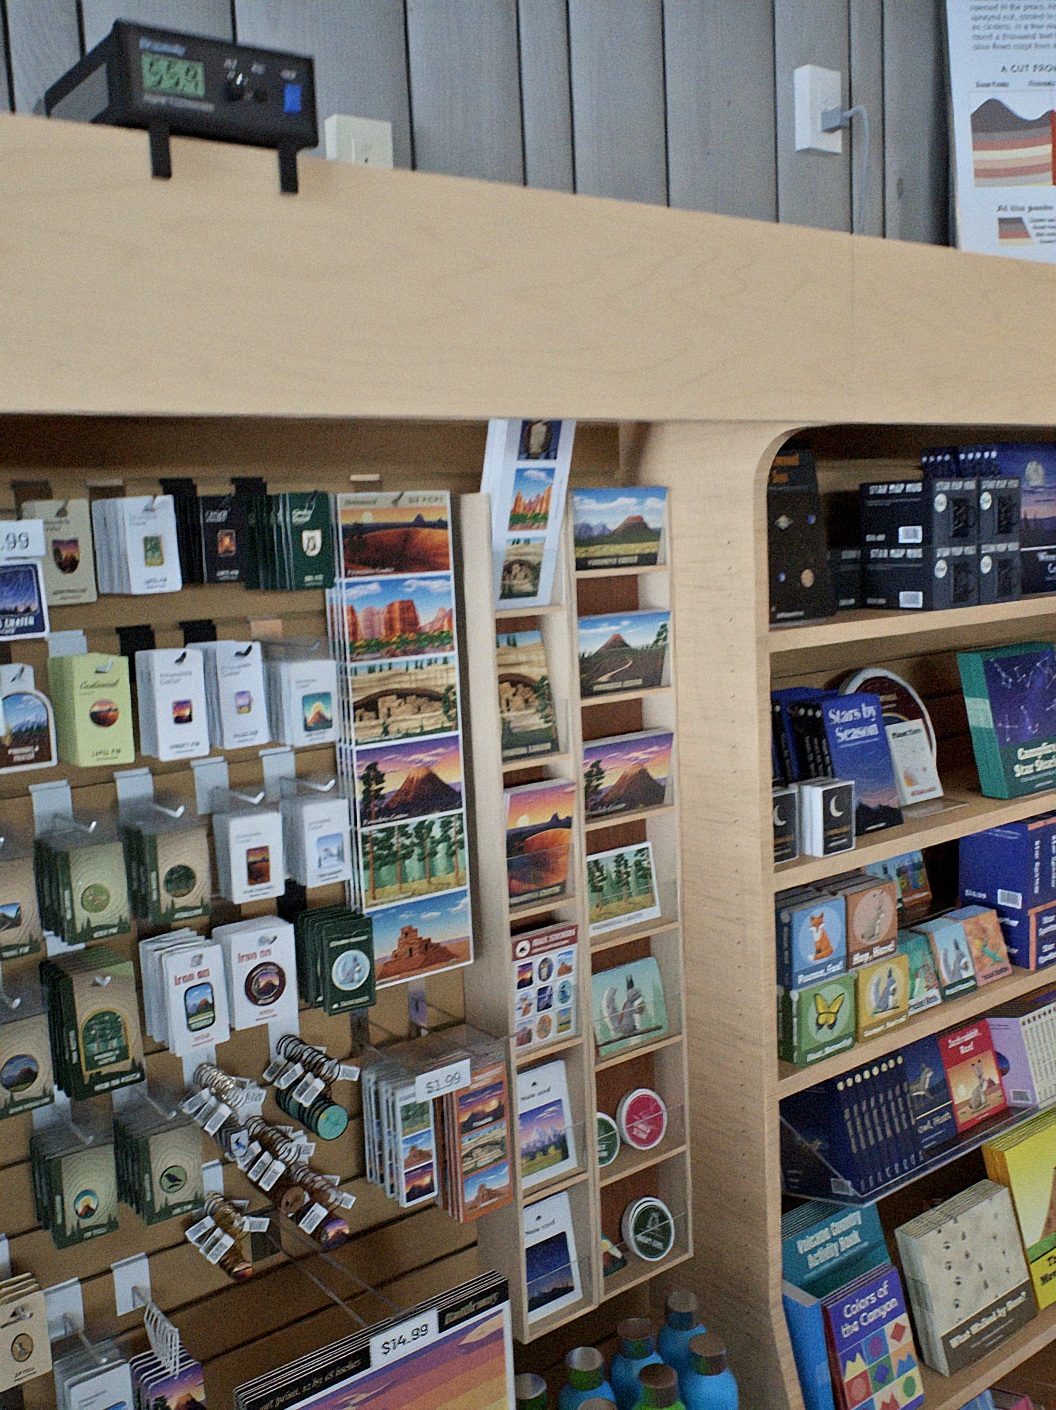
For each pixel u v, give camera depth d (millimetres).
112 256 968
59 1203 1296
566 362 1229
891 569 1887
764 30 1928
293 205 1051
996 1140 2158
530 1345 1806
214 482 1447
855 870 2107
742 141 1919
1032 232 2139
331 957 1418
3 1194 1356
